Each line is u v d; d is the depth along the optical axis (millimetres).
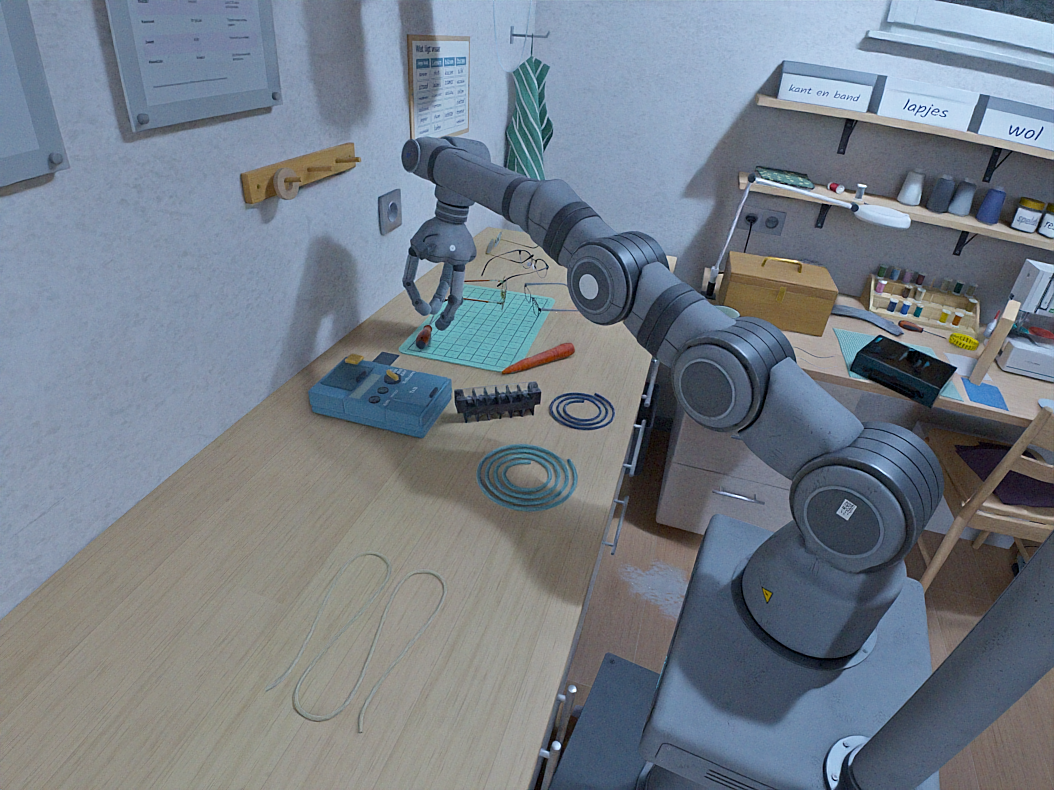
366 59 977
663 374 2278
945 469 1583
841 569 519
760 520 1734
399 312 1226
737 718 513
